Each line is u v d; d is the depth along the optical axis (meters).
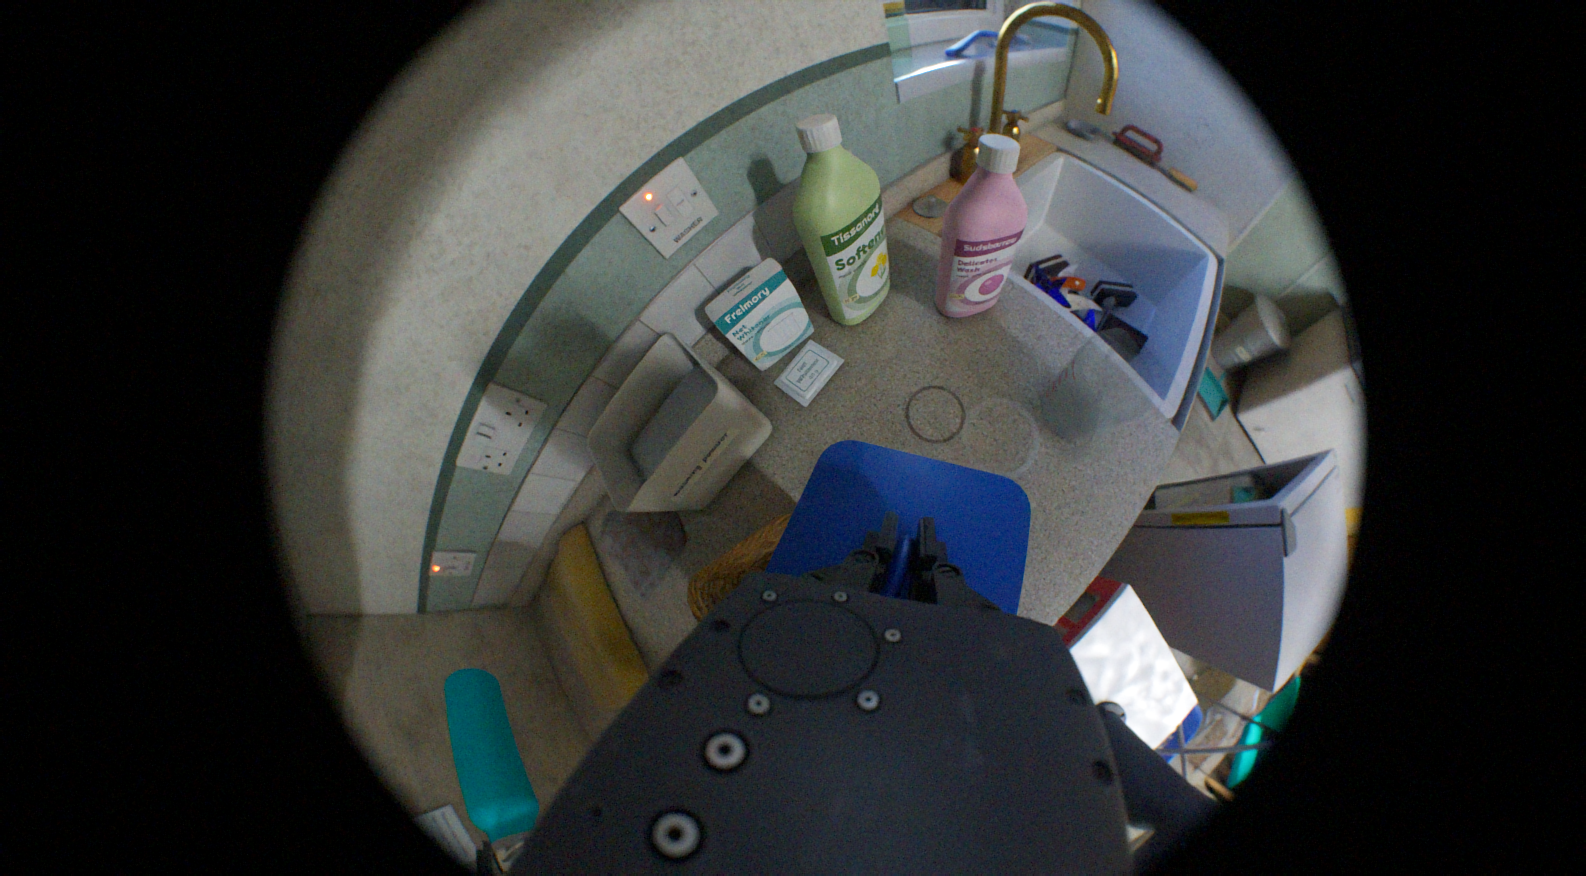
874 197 0.243
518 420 0.272
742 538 0.379
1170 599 0.420
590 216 0.198
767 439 0.403
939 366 0.359
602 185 0.183
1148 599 0.513
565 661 0.422
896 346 0.382
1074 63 0.241
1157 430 0.246
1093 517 0.259
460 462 0.227
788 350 0.424
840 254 0.277
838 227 0.245
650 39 0.095
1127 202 0.341
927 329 0.376
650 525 0.419
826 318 0.424
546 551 0.442
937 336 0.369
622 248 0.246
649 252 0.272
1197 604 0.317
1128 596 0.266
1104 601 0.295
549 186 0.149
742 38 0.129
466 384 0.198
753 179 0.278
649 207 0.226
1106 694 0.230
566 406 0.323
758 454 0.401
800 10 0.118
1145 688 0.202
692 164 0.223
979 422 0.329
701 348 0.414
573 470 0.397
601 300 0.272
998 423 0.322
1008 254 0.254
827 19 0.135
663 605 0.388
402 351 0.119
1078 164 0.373
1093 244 0.508
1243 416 0.595
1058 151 0.399
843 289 0.329
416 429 0.164
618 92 0.122
